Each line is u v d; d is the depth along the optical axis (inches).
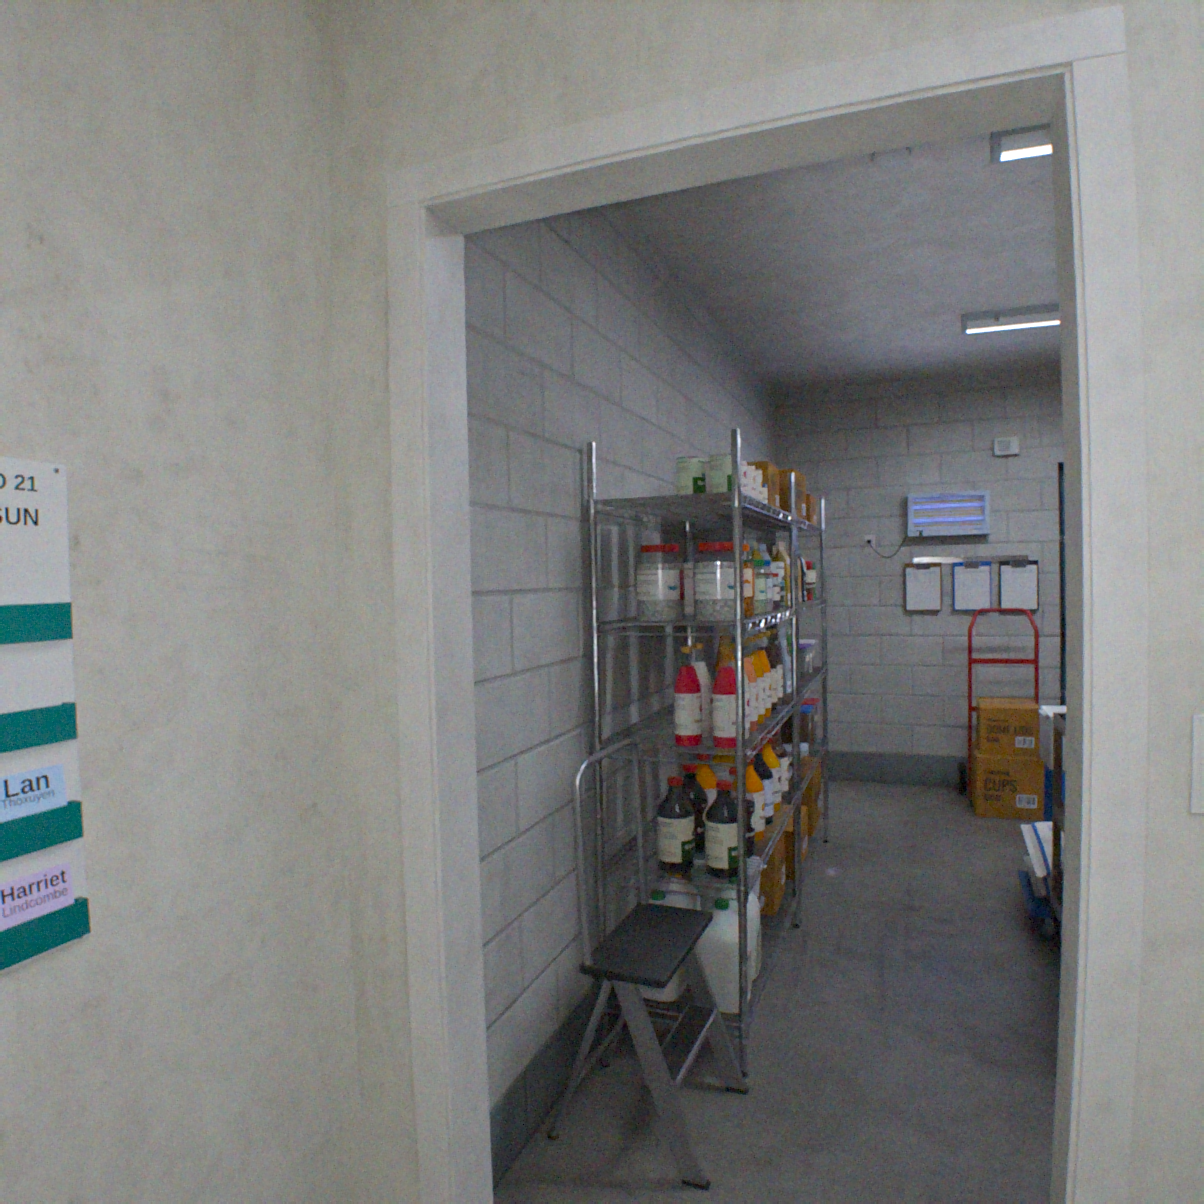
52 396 34.63
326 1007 50.68
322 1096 49.99
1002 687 197.44
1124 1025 35.87
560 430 86.03
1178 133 34.15
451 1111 50.65
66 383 35.24
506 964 73.28
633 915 84.61
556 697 84.32
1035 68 36.05
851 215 107.95
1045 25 35.71
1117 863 35.88
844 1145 74.71
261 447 46.45
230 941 43.60
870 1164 71.92
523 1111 75.82
